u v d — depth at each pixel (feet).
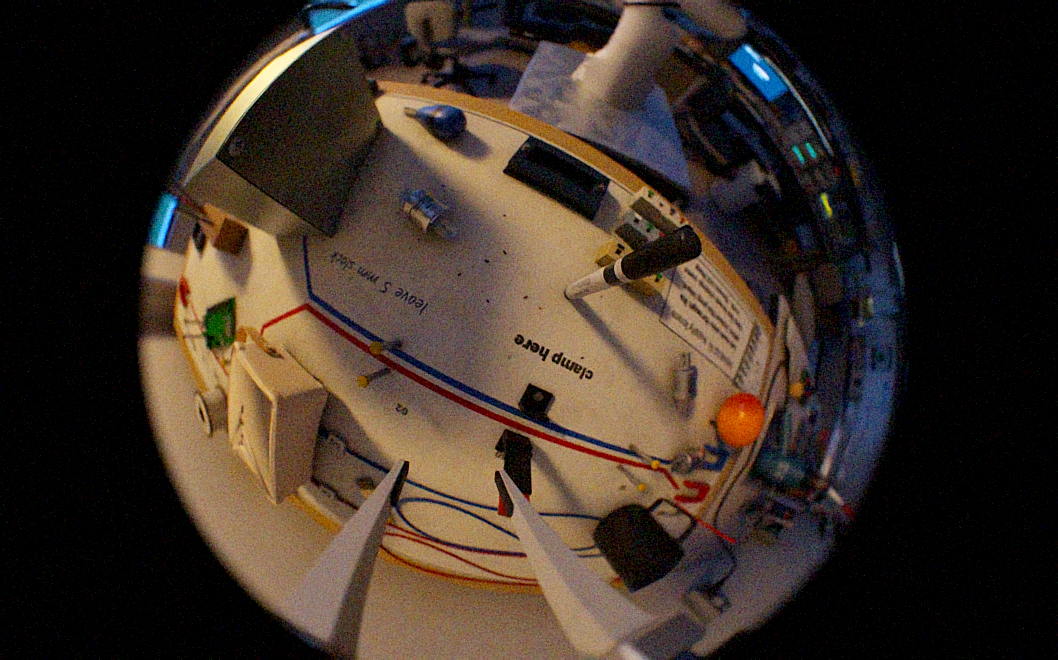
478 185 0.618
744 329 0.817
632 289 0.692
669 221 0.657
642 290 0.676
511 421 0.617
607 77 0.855
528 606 0.558
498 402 0.612
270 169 0.205
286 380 0.376
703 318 0.753
